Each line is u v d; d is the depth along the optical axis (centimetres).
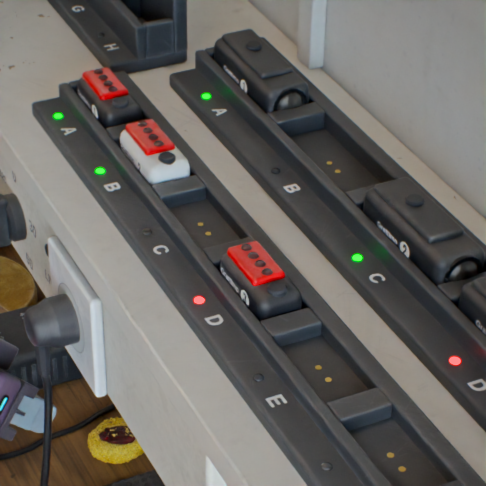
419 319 87.8
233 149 103.8
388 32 104.5
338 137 103.7
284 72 105.7
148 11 117.1
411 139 105.4
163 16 114.4
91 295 95.5
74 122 105.6
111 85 105.0
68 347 103.5
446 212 94.4
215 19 121.3
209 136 106.7
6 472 141.8
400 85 104.9
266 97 104.3
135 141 99.6
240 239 92.5
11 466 142.4
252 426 81.9
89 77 105.9
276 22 120.8
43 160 103.8
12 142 105.6
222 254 91.2
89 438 143.7
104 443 142.5
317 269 93.8
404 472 77.3
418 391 84.4
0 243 110.2
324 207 97.3
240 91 106.6
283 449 79.6
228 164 103.7
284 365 82.6
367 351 83.7
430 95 101.5
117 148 101.0
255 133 104.7
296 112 104.3
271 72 105.3
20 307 158.0
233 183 101.8
